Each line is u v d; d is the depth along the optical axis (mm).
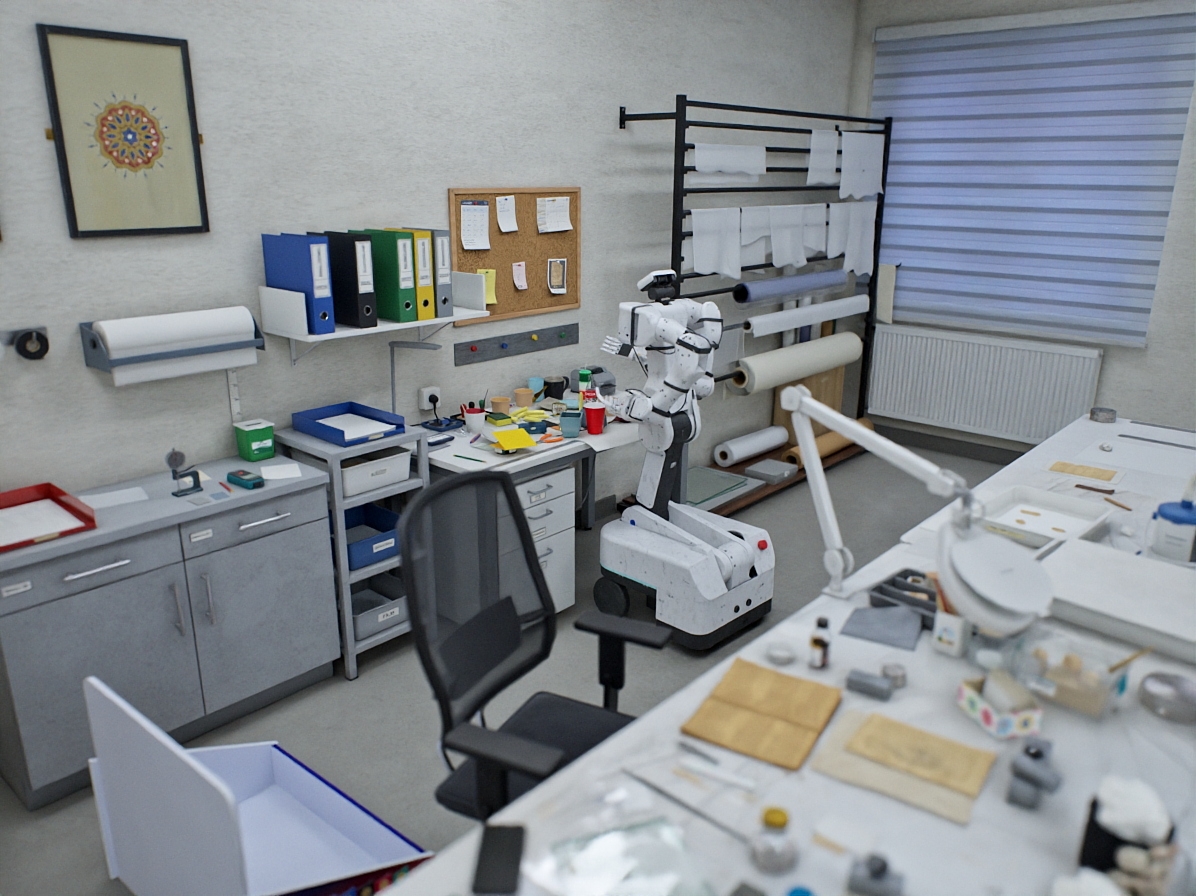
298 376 3351
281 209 3170
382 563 3315
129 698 2702
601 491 4836
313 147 3213
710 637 3450
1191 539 2363
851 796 1563
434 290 3384
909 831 1481
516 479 3389
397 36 3373
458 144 3680
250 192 3075
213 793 1828
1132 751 1691
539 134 3996
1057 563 2350
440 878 1375
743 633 3658
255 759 2637
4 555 2381
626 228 4557
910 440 6186
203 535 2771
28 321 2657
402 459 3303
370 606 3541
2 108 2505
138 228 2813
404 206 3547
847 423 2184
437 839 2522
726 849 1438
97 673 2616
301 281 3021
